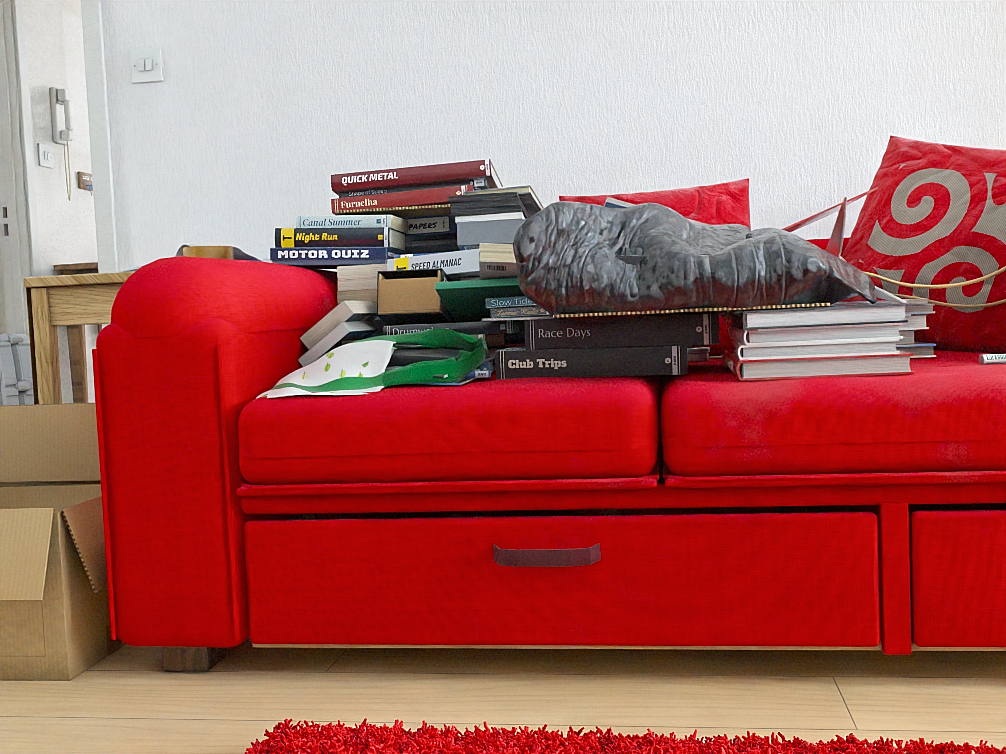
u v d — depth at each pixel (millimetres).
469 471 1488
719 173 2554
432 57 2639
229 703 1503
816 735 1304
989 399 1374
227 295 1596
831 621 1443
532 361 1663
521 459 1473
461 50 2627
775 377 1462
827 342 1458
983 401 1375
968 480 1387
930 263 1972
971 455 1384
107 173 2772
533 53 2601
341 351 1680
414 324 1859
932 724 1322
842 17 2488
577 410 1456
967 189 1979
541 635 1504
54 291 2303
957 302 1922
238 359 1587
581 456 1460
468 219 2029
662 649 1657
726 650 1639
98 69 2757
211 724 1427
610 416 1448
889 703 1396
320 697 1511
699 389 1448
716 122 2547
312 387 1616
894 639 1435
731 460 1430
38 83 4056
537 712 1419
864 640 1438
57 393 2327
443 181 2188
